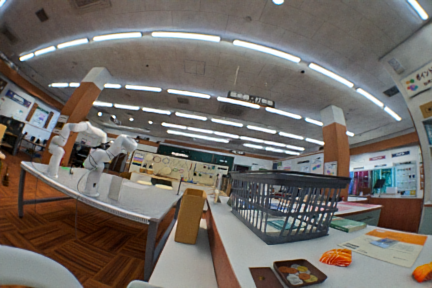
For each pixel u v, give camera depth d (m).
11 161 1.281
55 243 0.476
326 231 0.321
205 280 0.296
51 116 4.811
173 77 3.280
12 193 0.596
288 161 5.098
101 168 0.817
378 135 3.921
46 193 1.198
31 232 0.383
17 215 0.406
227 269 0.189
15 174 1.007
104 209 0.644
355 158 5.458
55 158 0.732
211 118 5.712
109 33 1.684
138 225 1.553
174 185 3.068
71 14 0.896
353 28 0.994
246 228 0.423
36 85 3.071
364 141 4.837
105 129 10.232
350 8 0.695
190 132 8.215
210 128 6.979
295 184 0.322
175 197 1.456
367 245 0.183
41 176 0.600
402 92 0.984
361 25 0.868
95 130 1.150
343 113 3.375
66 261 0.371
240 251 0.250
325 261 0.164
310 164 3.829
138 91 4.124
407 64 0.752
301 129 5.237
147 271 0.565
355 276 0.087
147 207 0.870
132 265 0.686
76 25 1.217
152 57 2.536
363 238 0.232
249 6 1.212
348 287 0.066
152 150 10.341
